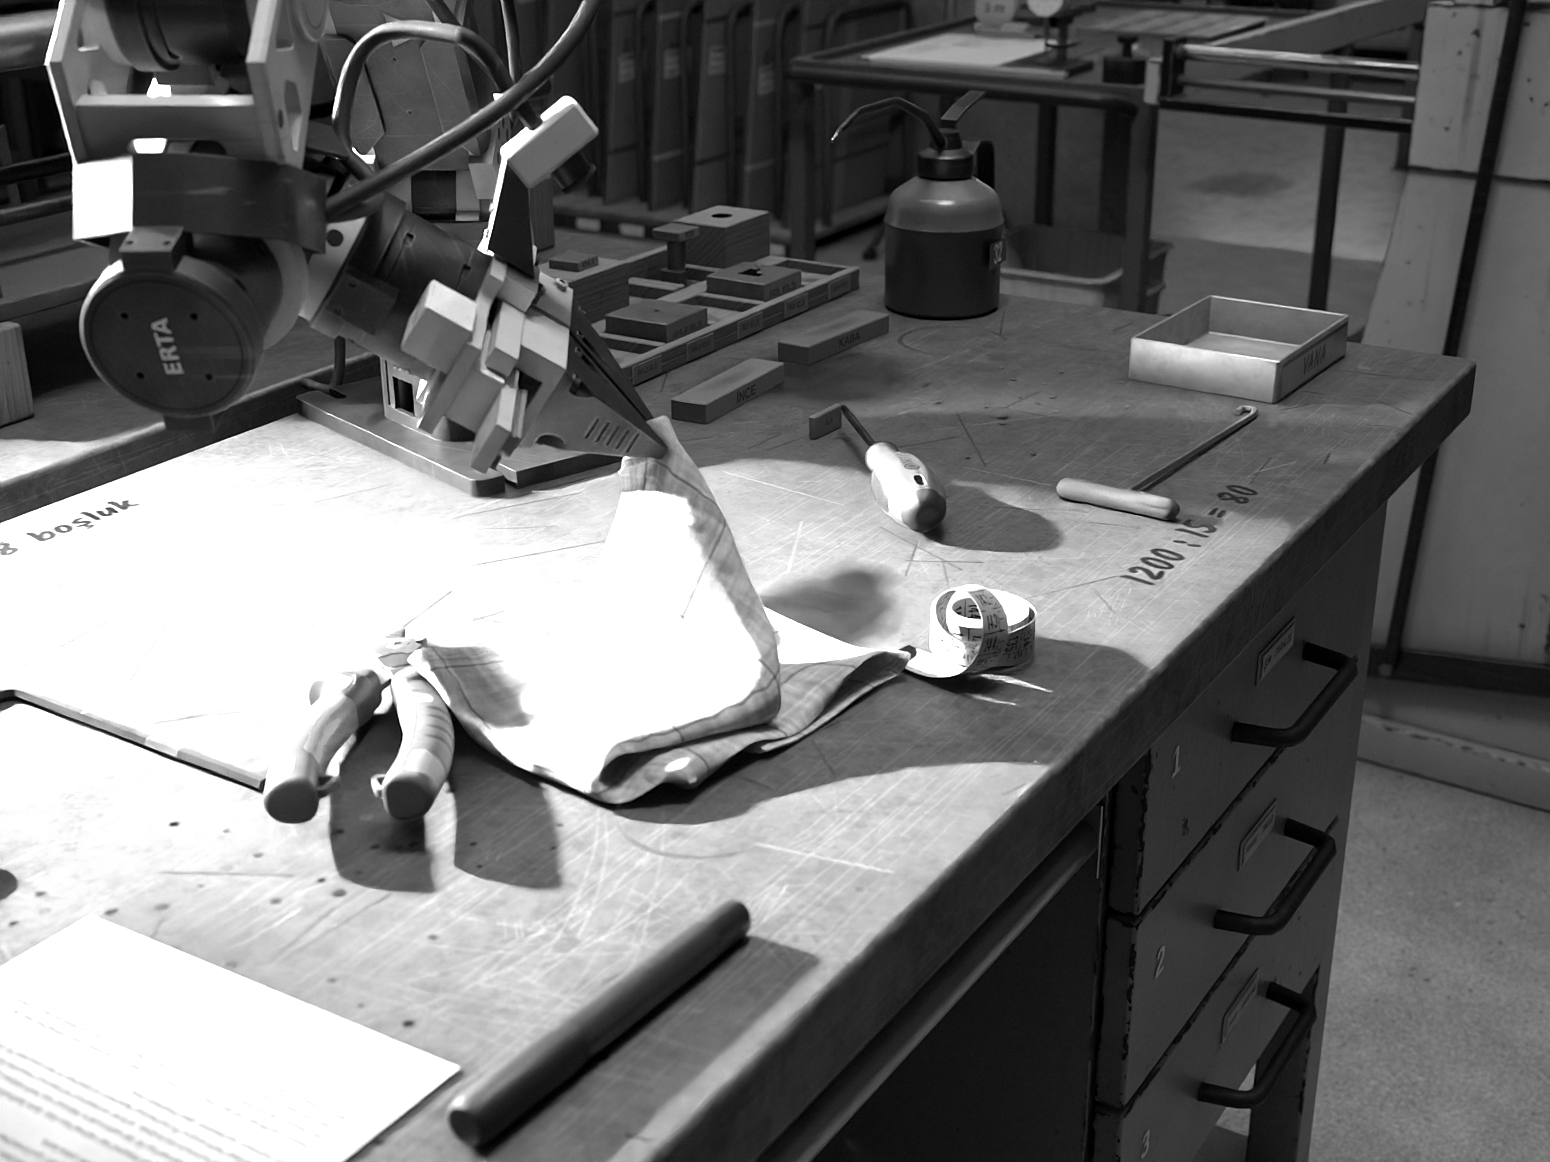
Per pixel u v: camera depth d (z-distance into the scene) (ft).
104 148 2.315
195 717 2.771
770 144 17.413
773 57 17.057
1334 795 4.516
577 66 18.263
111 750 2.681
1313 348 4.161
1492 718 8.177
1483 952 7.176
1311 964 4.663
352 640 3.006
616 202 18.234
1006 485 3.614
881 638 2.998
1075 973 3.538
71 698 2.830
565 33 2.570
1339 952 7.183
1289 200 19.024
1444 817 8.079
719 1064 2.030
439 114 3.373
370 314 2.507
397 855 2.420
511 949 2.228
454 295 2.483
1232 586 3.172
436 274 2.545
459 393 2.458
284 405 4.254
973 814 2.501
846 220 17.481
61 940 2.244
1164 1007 3.687
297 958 2.215
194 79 2.446
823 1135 2.679
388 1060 2.033
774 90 17.078
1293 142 21.791
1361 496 3.697
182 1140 1.919
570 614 2.852
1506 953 7.169
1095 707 2.777
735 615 2.693
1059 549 3.324
